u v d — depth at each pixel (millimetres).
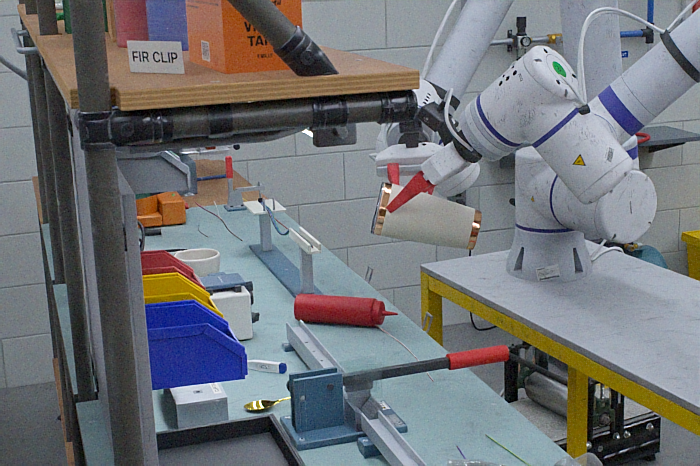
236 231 2979
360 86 1037
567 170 1657
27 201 4250
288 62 1024
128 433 1050
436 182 1738
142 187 1927
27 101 4167
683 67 1702
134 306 1061
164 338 1299
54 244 2535
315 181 4595
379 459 1620
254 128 1025
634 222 2371
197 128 1006
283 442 1628
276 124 1029
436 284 2662
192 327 1306
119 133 984
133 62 1117
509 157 4738
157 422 1775
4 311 4318
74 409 2637
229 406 1828
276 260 2647
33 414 4132
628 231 2368
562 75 1644
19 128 4180
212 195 3434
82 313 1842
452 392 1854
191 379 1327
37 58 2430
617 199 2334
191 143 1055
